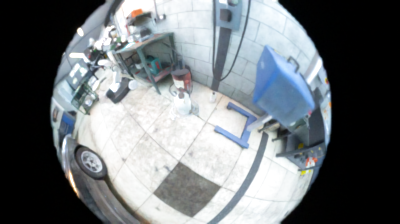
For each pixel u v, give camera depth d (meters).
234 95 1.135
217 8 0.313
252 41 0.441
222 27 0.487
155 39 0.675
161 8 0.448
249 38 0.436
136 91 1.430
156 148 0.935
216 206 0.546
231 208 0.491
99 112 1.281
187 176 0.775
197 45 0.827
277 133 0.791
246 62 0.659
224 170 0.775
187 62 1.161
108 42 0.508
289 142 0.606
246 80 0.825
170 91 1.349
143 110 1.206
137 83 1.552
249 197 0.527
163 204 0.576
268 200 0.379
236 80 0.923
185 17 0.534
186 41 0.844
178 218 0.461
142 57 0.713
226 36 0.551
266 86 0.218
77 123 1.184
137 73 1.358
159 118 1.127
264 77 0.246
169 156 0.889
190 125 1.060
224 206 0.530
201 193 0.663
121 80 1.402
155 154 0.899
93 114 1.277
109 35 1.348
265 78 0.232
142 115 1.164
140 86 1.489
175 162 0.854
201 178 0.757
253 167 0.731
